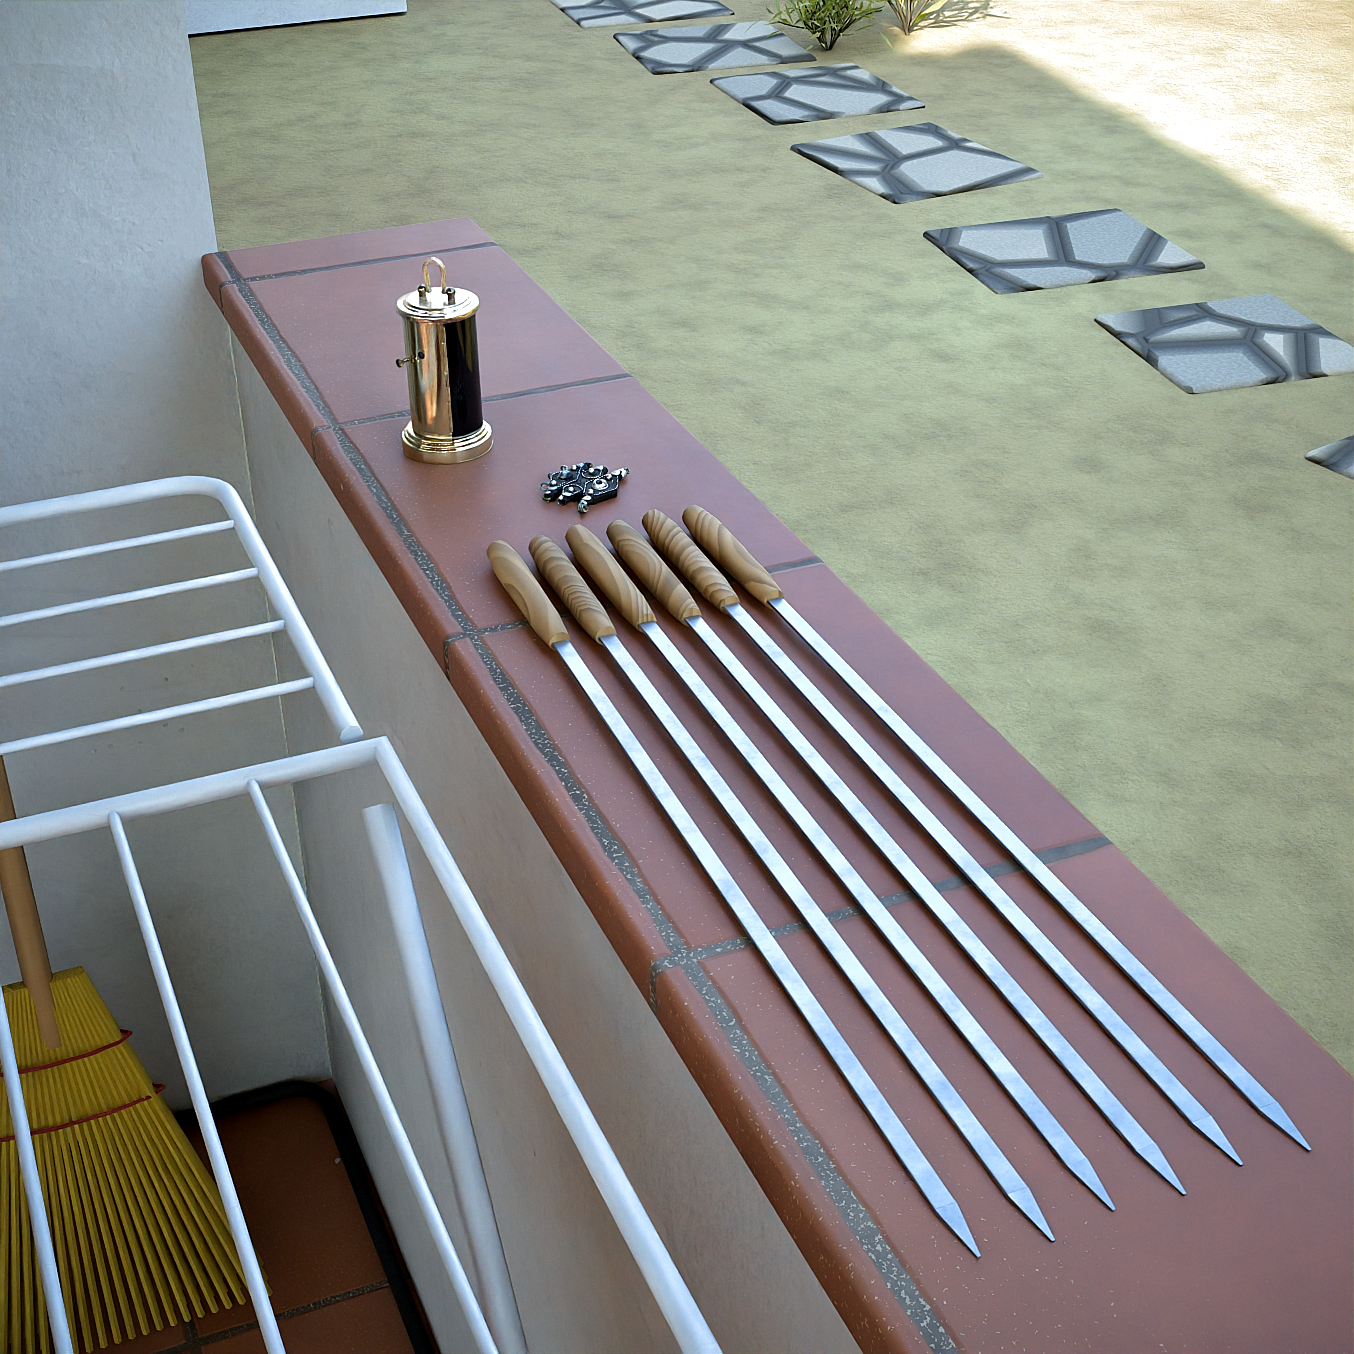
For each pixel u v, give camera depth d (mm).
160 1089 1746
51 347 1609
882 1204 729
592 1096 1054
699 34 5877
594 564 1124
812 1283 785
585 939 999
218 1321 1818
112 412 1655
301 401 1360
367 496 1234
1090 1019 814
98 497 1221
